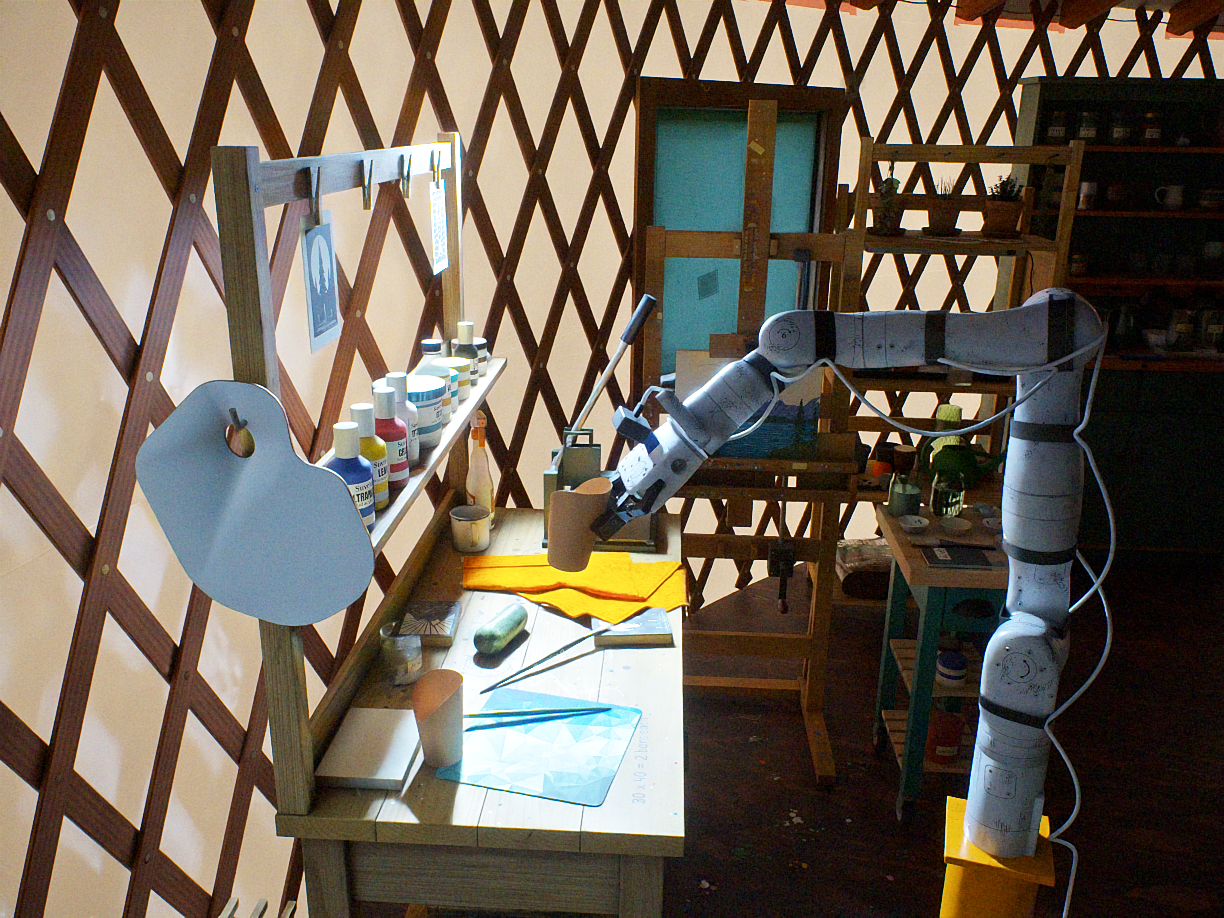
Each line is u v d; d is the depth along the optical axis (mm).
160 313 1621
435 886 1448
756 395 1299
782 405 2846
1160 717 3302
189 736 1856
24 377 1368
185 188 1648
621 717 1619
